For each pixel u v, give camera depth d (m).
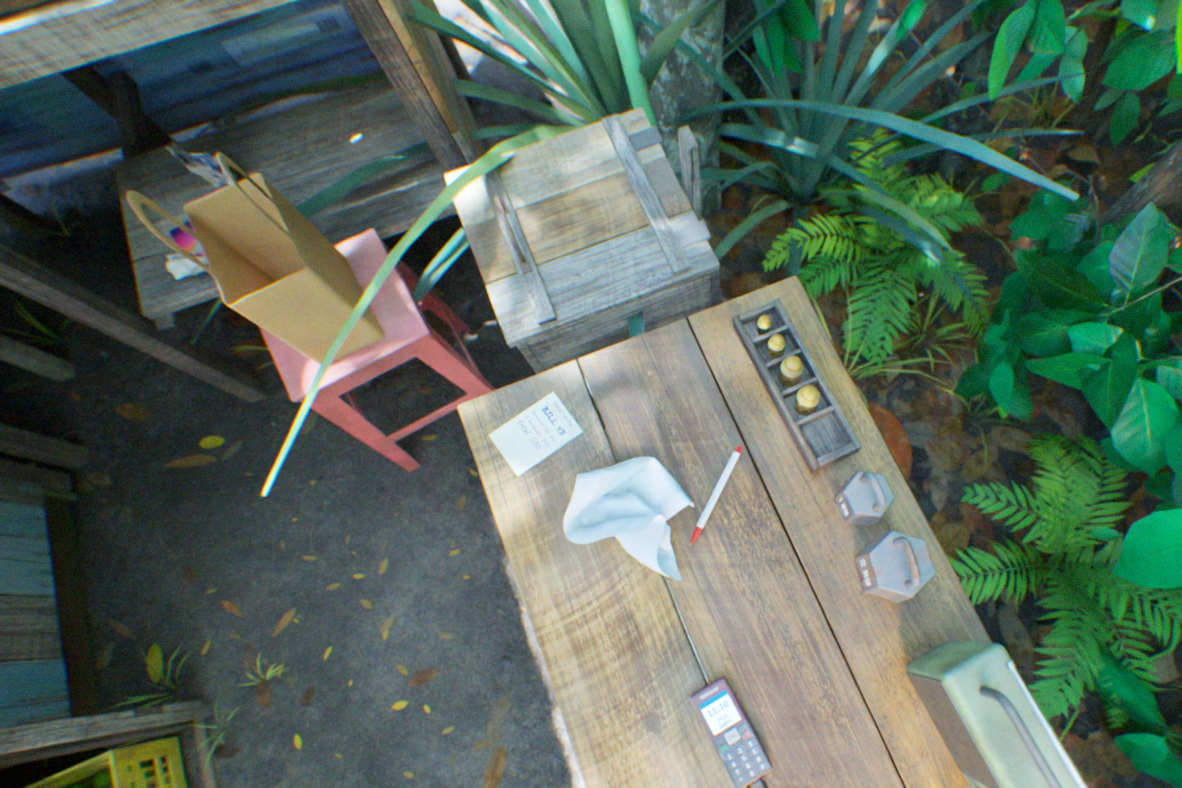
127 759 1.201
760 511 0.677
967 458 1.508
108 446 1.518
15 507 1.313
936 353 1.586
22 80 0.780
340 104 1.360
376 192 1.296
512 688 1.362
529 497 0.682
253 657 1.378
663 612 0.647
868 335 1.414
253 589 1.422
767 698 0.624
